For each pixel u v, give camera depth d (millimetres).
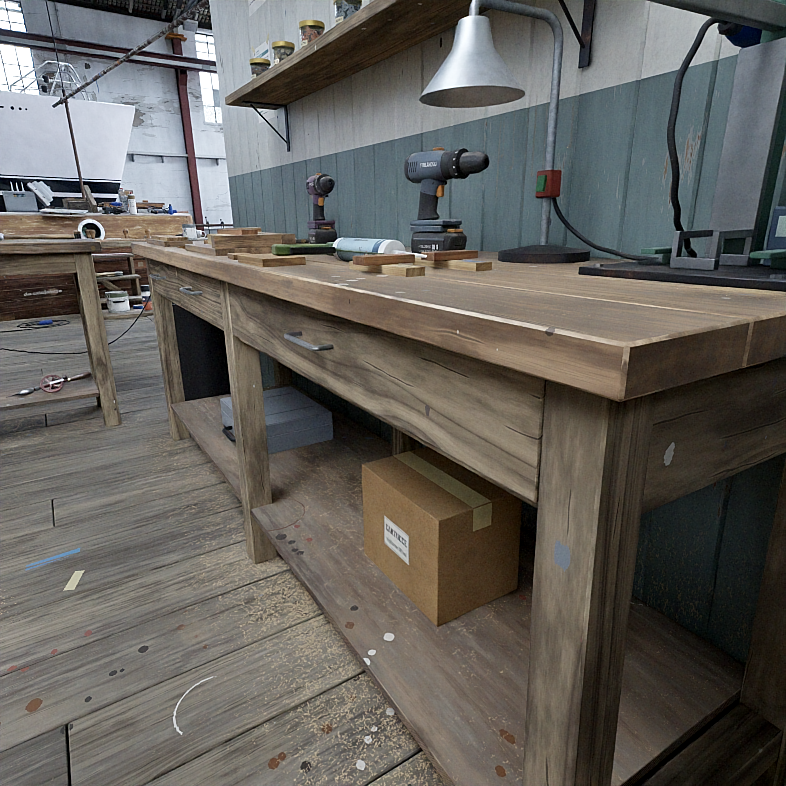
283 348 1113
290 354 1085
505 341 497
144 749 1074
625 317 491
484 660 1027
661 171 1028
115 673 1251
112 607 1460
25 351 4320
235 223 3224
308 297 858
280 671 1242
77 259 2496
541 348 462
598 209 1151
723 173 775
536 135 1256
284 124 2408
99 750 1076
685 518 1102
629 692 960
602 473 483
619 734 885
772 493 959
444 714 920
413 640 1077
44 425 2767
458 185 1508
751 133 740
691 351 437
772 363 606
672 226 1026
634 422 490
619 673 584
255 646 1314
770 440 649
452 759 846
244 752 1062
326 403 2533
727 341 461
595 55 1104
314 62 1705
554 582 554
